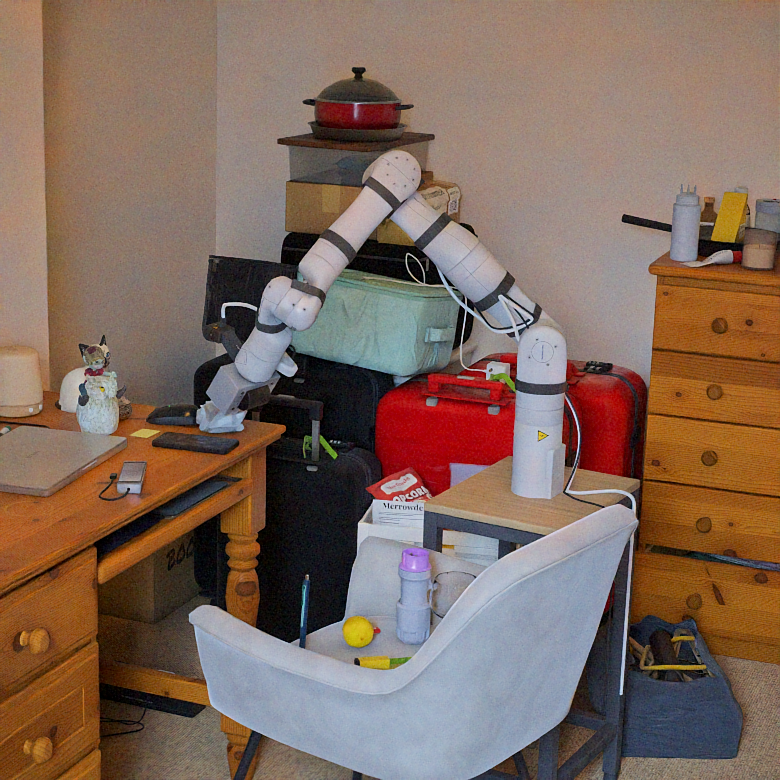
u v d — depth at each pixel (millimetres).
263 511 3367
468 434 3925
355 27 4713
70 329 4362
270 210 4940
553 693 2785
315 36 4764
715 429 4064
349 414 4062
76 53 4228
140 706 3822
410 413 3969
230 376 3159
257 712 2783
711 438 4072
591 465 4113
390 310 3949
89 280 4416
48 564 2619
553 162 4587
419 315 3945
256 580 3386
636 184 4515
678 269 4000
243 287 4108
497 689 2605
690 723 3649
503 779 3266
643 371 4625
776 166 4365
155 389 4807
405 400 3974
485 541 3605
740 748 3714
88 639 2787
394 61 4693
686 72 4397
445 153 4698
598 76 4487
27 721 2633
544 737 3200
